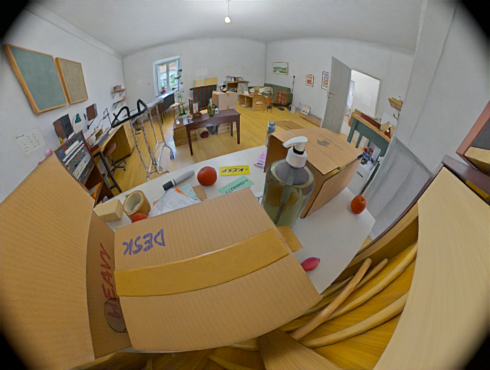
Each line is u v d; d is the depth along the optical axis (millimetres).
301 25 1196
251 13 1000
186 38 2039
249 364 93
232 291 136
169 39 1702
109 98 1451
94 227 163
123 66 1591
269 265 162
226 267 159
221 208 226
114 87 1432
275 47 3088
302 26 1232
